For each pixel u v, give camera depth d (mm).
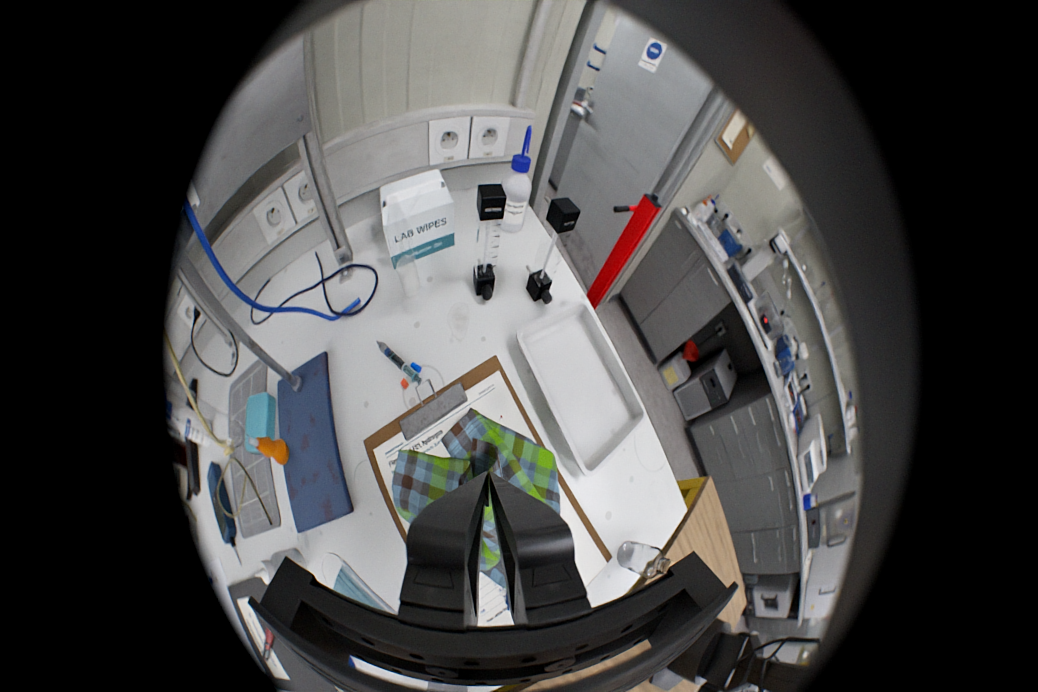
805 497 577
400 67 164
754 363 1234
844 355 498
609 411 345
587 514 277
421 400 264
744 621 907
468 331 327
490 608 190
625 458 325
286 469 140
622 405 357
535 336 354
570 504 273
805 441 666
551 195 2240
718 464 1258
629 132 966
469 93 283
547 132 473
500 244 414
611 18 961
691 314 1249
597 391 352
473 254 385
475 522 74
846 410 444
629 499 301
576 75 328
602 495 293
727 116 505
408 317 304
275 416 160
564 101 384
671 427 1554
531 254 426
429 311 319
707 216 1135
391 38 108
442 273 351
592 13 187
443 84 240
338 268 287
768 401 847
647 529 288
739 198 1070
